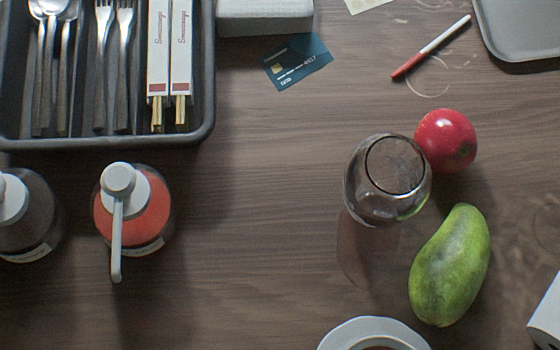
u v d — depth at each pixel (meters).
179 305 0.859
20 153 0.917
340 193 0.930
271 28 1.004
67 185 0.912
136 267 0.875
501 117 0.989
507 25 1.050
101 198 0.766
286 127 0.963
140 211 0.768
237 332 0.851
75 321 0.845
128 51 0.993
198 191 0.919
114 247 0.704
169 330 0.847
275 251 0.893
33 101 0.934
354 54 1.016
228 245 0.893
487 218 0.927
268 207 0.916
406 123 0.976
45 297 0.854
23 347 0.829
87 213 0.899
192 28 1.001
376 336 0.800
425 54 1.011
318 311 0.866
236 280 0.876
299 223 0.910
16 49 0.944
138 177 0.778
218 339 0.846
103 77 0.952
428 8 1.055
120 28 0.986
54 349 0.831
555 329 0.812
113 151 0.935
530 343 0.866
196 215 0.906
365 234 0.908
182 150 0.941
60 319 0.845
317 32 1.027
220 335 0.848
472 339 0.863
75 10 0.996
